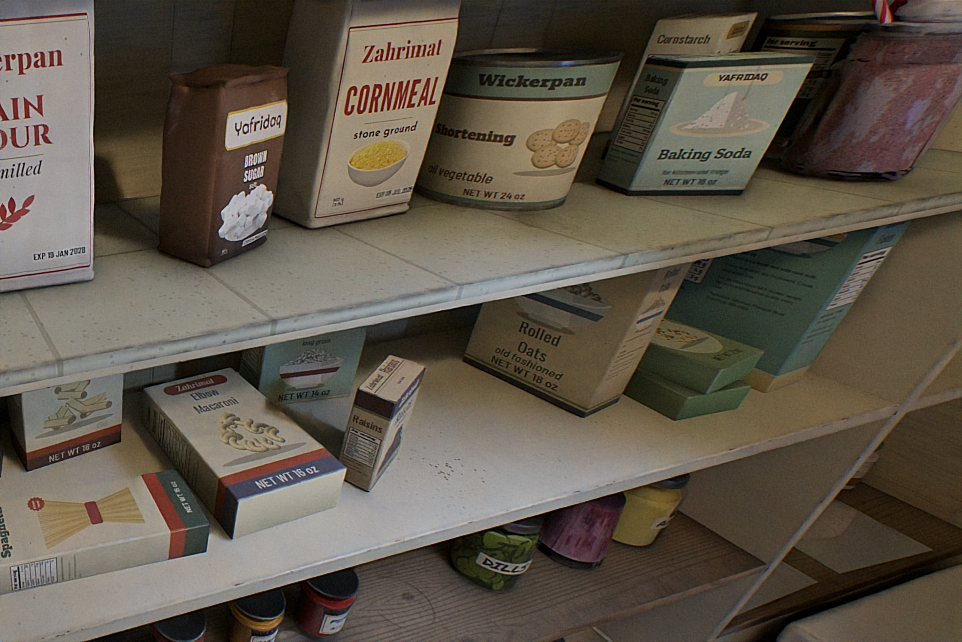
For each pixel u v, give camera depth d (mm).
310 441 592
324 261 457
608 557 814
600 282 626
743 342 697
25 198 408
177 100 426
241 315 390
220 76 402
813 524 995
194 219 446
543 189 513
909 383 651
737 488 808
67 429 647
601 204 526
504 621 744
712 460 614
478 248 459
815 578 929
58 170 405
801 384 700
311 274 438
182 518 534
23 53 364
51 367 355
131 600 508
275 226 532
